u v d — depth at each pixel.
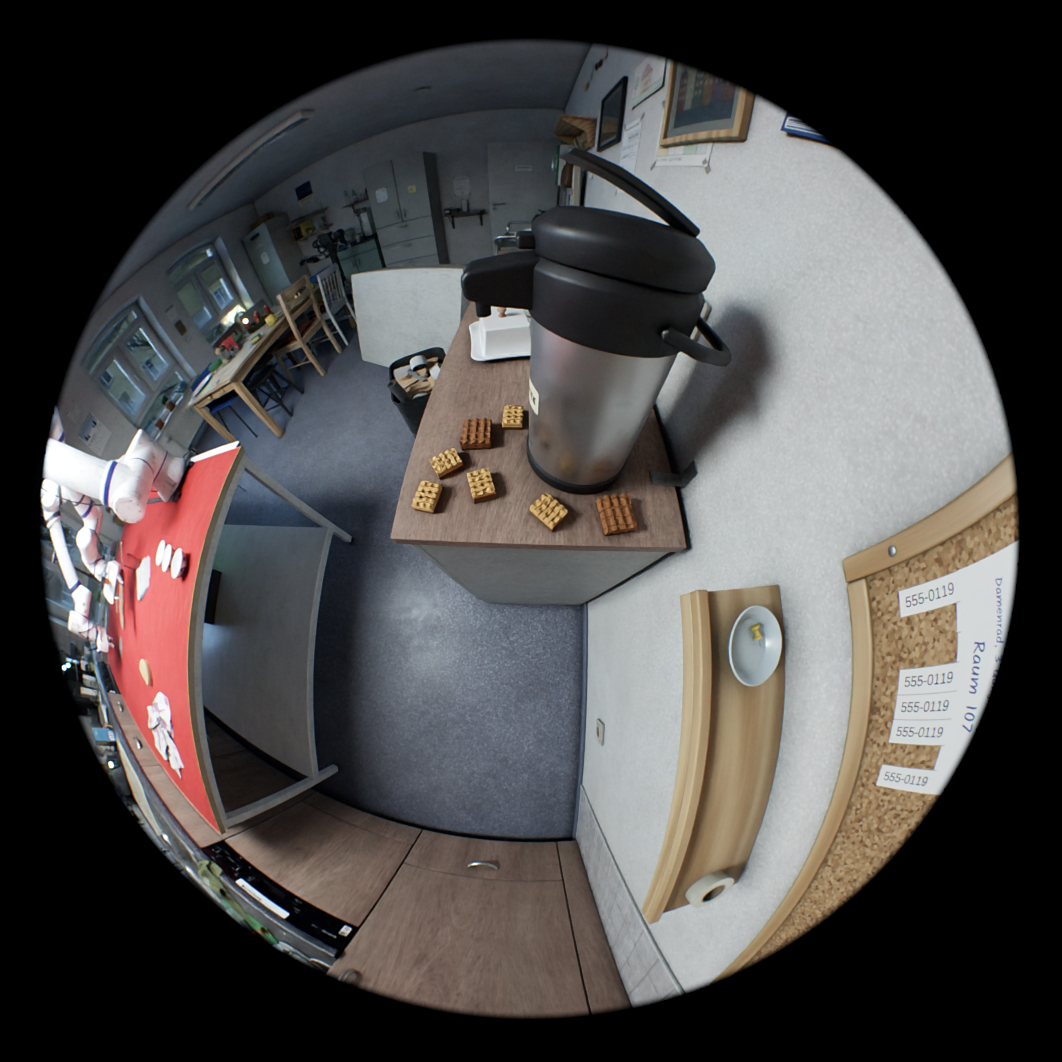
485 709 1.021
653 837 0.272
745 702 0.166
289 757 0.648
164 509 0.452
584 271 0.135
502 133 0.851
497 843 0.660
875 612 0.083
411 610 1.175
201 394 0.912
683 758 0.158
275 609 0.915
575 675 1.084
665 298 0.135
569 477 0.373
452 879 0.401
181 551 0.362
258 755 0.743
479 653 1.115
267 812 0.347
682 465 0.425
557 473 0.376
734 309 0.221
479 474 0.399
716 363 0.169
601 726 0.724
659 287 0.128
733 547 0.292
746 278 0.176
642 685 0.518
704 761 0.140
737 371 0.253
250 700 0.722
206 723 0.603
